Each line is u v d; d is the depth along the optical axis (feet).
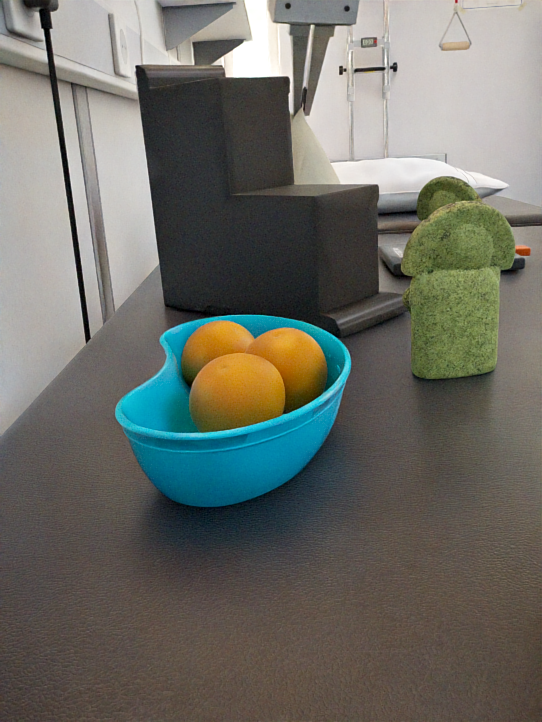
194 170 2.074
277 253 1.936
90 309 3.404
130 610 0.825
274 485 1.054
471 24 10.945
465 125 11.409
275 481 1.046
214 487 0.990
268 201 1.905
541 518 0.965
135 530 0.992
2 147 2.407
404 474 1.114
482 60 11.105
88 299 3.377
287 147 2.135
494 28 10.961
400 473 1.118
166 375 1.219
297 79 2.648
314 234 1.826
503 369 1.571
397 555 0.899
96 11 3.157
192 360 1.377
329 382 1.342
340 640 0.756
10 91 2.507
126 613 0.820
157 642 0.770
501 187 4.066
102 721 0.670
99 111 3.780
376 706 0.667
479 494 1.039
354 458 1.178
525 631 0.751
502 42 11.023
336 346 1.319
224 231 2.059
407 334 1.889
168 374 1.229
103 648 0.766
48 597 0.856
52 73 2.211
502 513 0.984
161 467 0.989
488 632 0.753
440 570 0.863
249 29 7.665
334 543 0.934
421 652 0.731
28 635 0.793
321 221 1.827
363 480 1.101
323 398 1.046
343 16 2.479
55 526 1.015
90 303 3.409
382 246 3.022
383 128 11.234
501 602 0.799
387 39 10.692
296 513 1.014
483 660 0.716
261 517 1.009
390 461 1.161
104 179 3.813
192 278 2.225
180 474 0.980
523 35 10.990
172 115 2.074
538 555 0.882
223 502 1.020
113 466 1.194
